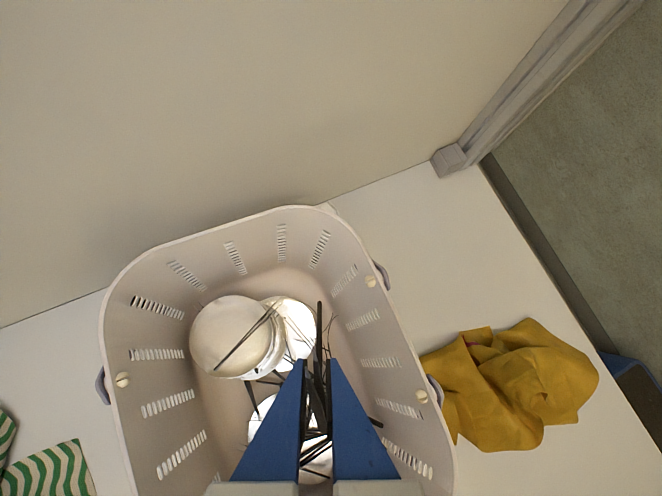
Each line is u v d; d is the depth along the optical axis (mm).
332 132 375
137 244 408
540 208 1411
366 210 559
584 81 1083
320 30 244
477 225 574
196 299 449
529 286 554
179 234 433
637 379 1163
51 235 320
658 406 1145
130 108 233
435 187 586
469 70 386
